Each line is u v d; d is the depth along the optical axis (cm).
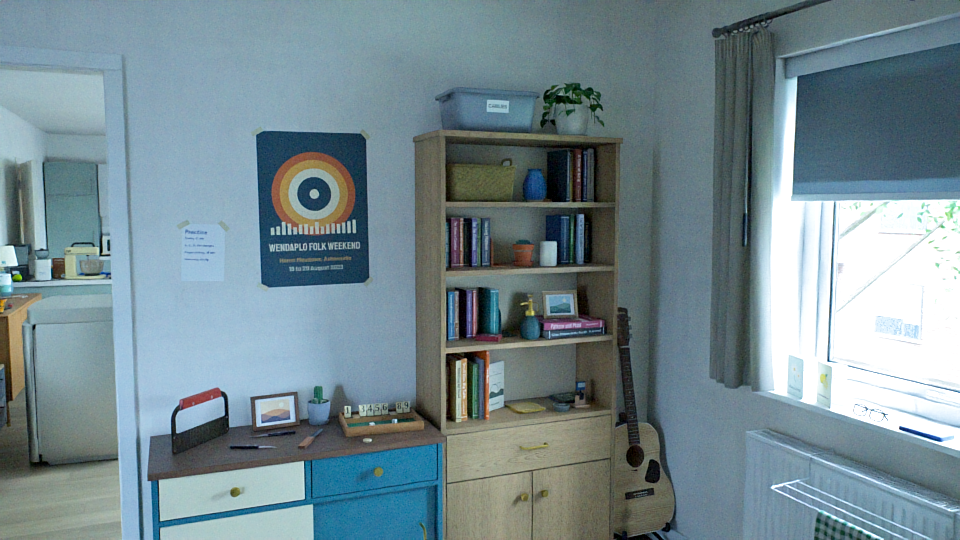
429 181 281.4
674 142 330.5
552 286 326.5
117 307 259.3
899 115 237.2
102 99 685.5
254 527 244.0
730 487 304.0
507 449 289.9
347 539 259.2
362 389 298.7
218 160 270.4
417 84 297.8
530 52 316.5
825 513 221.6
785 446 259.3
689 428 327.1
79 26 249.6
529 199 298.5
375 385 300.8
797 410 269.9
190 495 234.9
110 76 252.9
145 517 270.0
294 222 282.8
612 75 333.5
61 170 967.8
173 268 267.2
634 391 351.9
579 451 303.2
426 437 265.3
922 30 225.1
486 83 309.6
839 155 258.6
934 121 226.5
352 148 289.4
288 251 282.8
